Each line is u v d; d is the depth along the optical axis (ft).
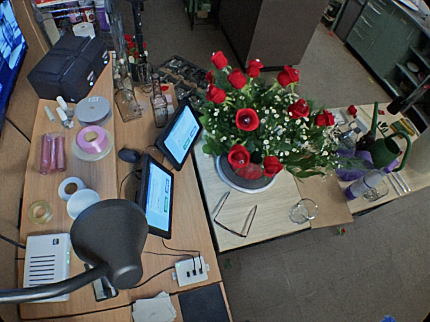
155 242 2.686
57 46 2.755
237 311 4.480
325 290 4.846
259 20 6.528
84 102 2.705
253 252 5.137
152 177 2.635
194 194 3.054
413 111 8.605
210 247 2.730
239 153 1.928
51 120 2.636
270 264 5.039
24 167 2.422
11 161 2.183
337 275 5.040
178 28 9.438
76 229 0.848
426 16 7.032
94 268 0.715
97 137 2.402
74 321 1.682
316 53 9.702
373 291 4.901
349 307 4.685
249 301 4.602
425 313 4.594
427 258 5.420
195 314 2.336
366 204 3.270
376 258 5.328
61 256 1.829
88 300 1.784
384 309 4.688
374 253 5.391
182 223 2.839
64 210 2.145
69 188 2.262
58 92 2.659
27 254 1.789
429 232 5.840
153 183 2.626
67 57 2.699
